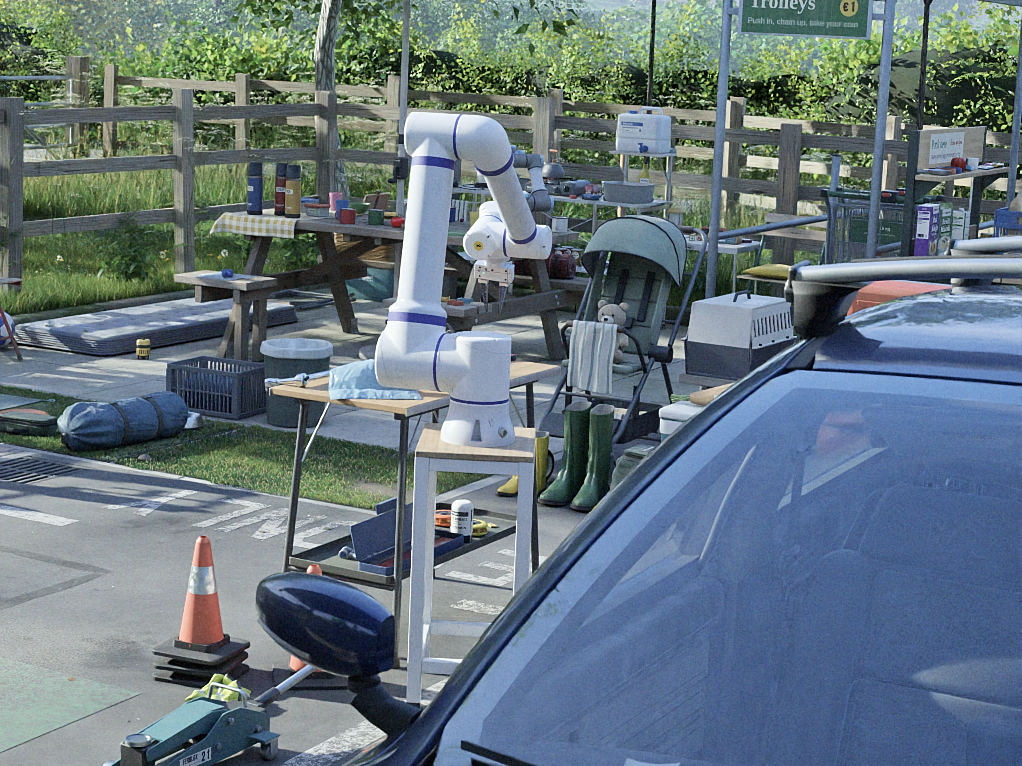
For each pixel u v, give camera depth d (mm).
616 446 8668
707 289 9492
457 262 10542
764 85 22576
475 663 2288
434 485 5417
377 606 2403
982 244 3408
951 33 21635
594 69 23229
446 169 5220
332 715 5111
